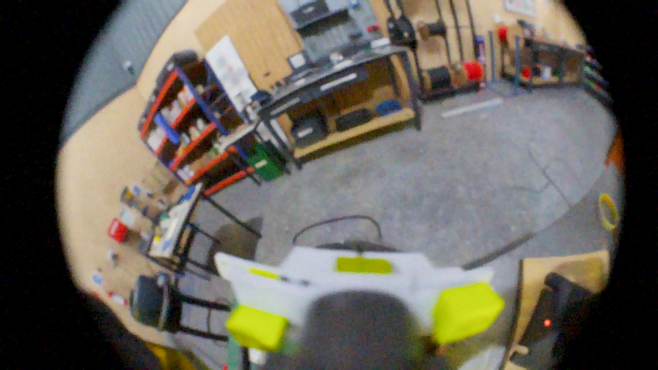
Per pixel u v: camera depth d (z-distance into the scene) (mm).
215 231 1894
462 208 934
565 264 66
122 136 1132
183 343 784
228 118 2283
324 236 1240
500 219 751
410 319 51
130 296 254
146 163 1661
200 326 947
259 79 1824
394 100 1743
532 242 130
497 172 941
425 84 1656
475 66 1316
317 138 1791
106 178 822
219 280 1302
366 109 1856
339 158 1794
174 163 2029
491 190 894
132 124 1326
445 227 916
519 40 756
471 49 1499
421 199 1117
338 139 1711
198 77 1622
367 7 1132
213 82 1750
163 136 1658
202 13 959
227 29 1245
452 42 1496
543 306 59
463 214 907
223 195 2473
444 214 972
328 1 1078
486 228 774
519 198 740
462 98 1682
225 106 2071
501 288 125
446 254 811
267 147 1663
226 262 92
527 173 787
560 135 689
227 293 1164
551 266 83
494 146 1080
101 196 699
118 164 1072
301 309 68
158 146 1722
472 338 104
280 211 1617
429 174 1219
